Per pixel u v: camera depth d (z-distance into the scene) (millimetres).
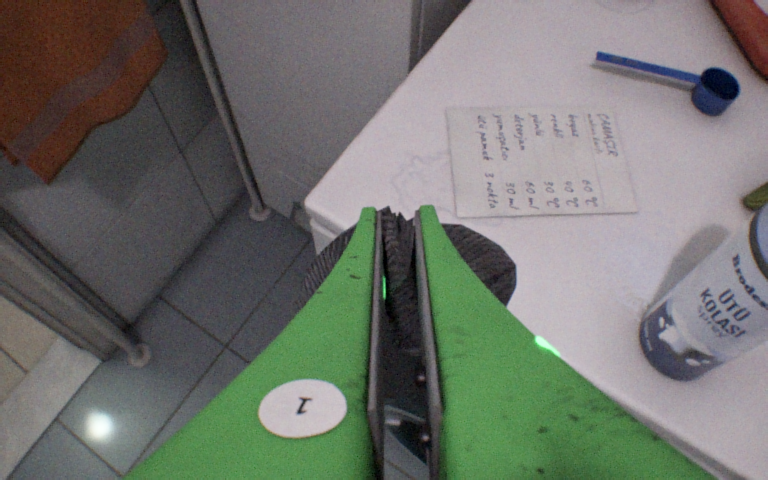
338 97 809
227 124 1121
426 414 104
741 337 337
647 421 424
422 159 506
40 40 641
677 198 495
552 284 459
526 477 67
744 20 549
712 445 407
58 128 734
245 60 879
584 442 72
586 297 455
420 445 89
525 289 457
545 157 508
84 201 985
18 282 928
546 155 508
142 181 1095
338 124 866
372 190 492
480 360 88
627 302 454
